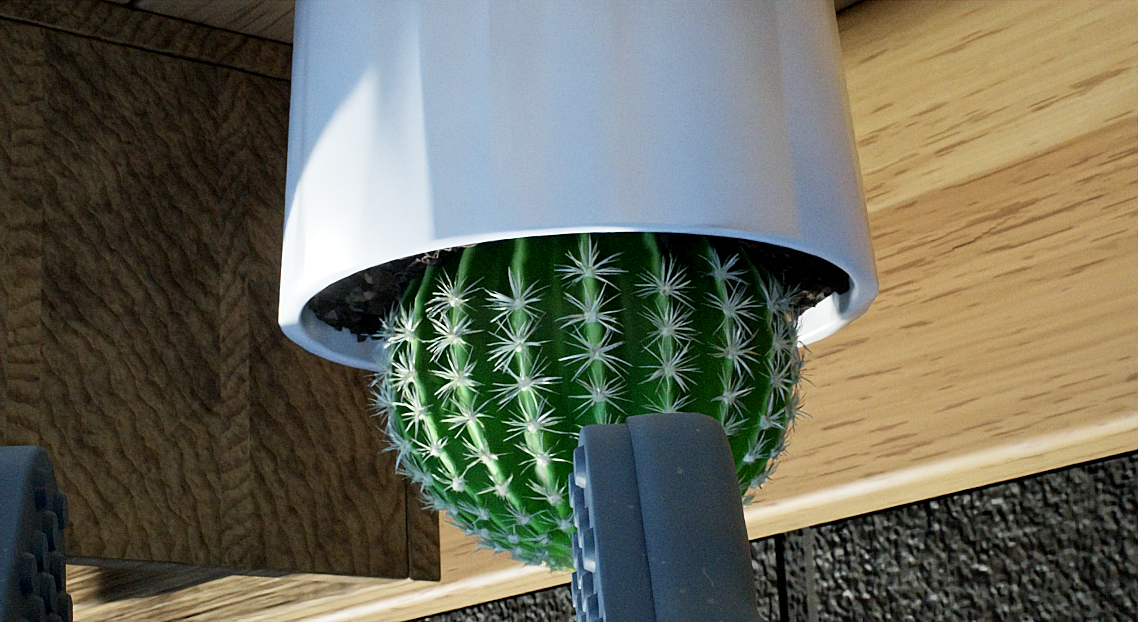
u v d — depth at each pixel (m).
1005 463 0.418
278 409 0.444
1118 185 0.401
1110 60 0.406
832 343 0.451
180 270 0.437
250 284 0.447
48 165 0.425
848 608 0.480
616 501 0.156
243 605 0.503
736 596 0.149
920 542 0.466
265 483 0.438
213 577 0.437
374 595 0.471
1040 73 0.418
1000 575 0.449
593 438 0.161
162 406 0.428
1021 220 0.417
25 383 0.411
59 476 0.411
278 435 0.442
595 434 0.162
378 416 0.458
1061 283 0.408
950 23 0.438
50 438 0.411
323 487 0.446
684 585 0.149
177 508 0.424
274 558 0.435
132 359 0.426
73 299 0.421
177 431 0.428
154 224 0.436
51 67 0.430
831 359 0.451
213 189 0.447
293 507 0.441
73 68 0.433
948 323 0.428
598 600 0.153
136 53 0.443
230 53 0.457
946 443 0.424
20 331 0.413
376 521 0.452
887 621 0.471
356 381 0.457
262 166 0.455
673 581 0.149
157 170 0.440
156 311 0.432
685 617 0.147
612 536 0.153
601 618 0.149
